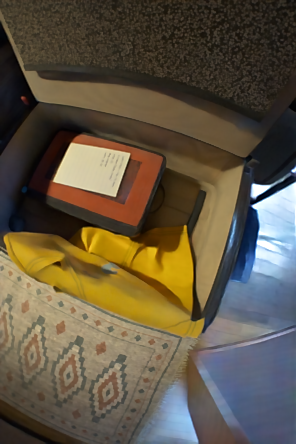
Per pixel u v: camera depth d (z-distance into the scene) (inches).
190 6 4.13
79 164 14.46
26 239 11.38
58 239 14.62
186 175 18.30
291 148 12.01
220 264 10.21
